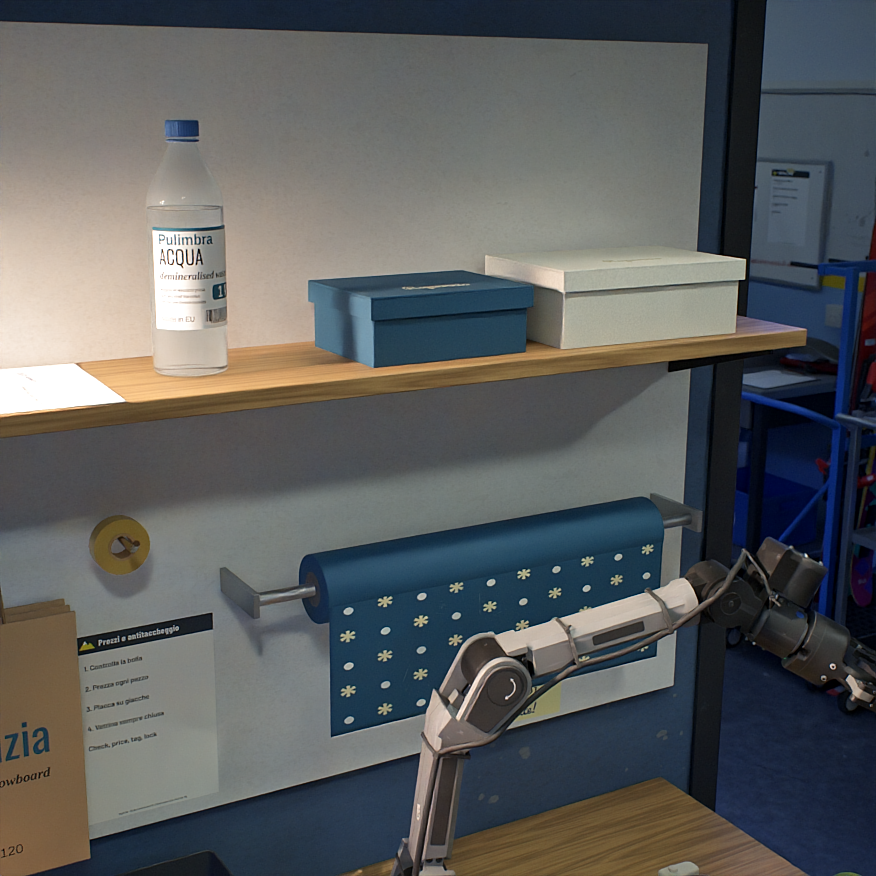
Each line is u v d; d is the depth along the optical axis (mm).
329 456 1673
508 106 1694
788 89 5393
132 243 1491
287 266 1590
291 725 1729
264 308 1587
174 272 1375
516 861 1872
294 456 1648
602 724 2028
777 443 5707
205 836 1723
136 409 1303
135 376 1415
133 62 1449
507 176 1715
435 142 1653
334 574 1575
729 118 1895
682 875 1807
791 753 4098
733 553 5207
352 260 1631
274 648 1692
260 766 1719
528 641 1474
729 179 1914
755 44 1885
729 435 2020
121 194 1473
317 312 1572
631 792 2060
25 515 1496
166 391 1344
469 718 1447
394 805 1864
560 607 1748
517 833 1943
